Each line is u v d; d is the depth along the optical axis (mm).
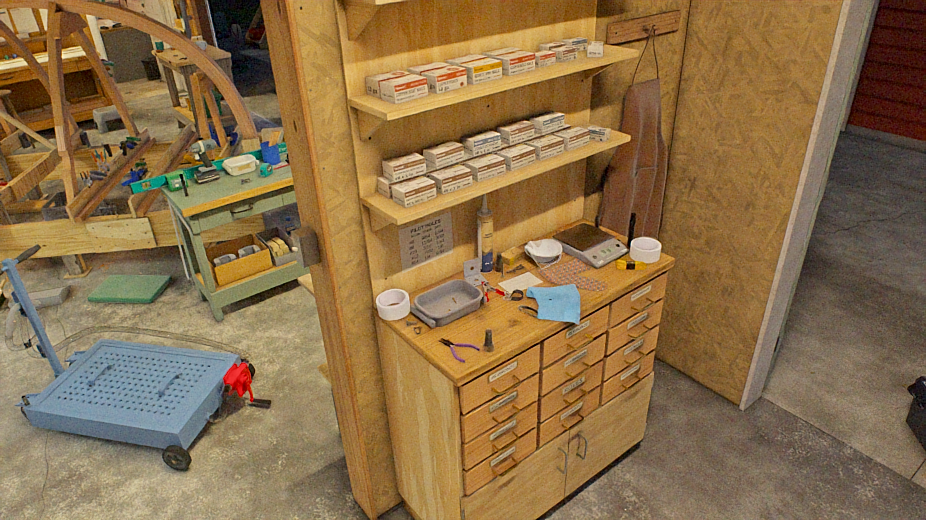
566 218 2320
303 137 1578
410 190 1627
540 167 1846
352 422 2095
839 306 3407
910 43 5116
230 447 2709
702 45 2321
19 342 3456
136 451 2707
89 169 5193
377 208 1654
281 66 1537
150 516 2405
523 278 2021
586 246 2097
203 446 2720
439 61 1699
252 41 10849
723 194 2469
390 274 1892
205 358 2977
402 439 2116
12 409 2972
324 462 2615
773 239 2359
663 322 2968
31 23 6947
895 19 5146
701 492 2392
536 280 2007
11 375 3201
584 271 2042
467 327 1803
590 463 2314
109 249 3990
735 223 2470
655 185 2503
